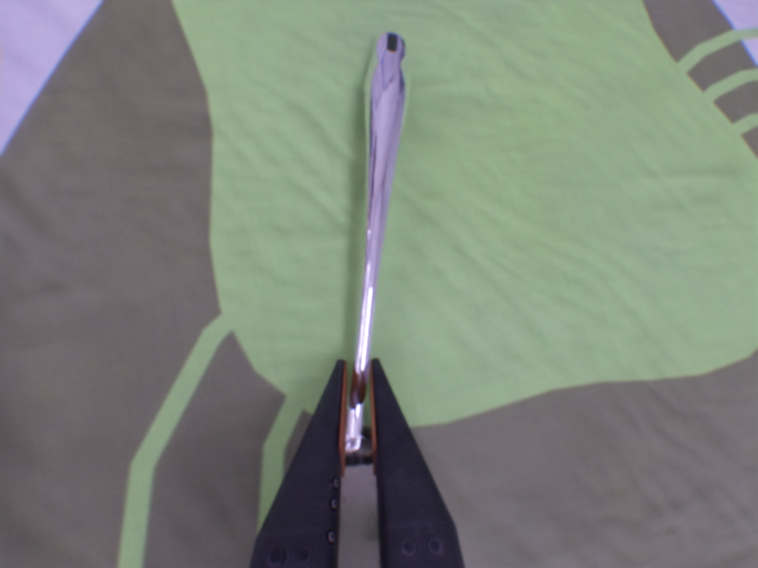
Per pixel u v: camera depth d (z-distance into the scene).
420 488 0.101
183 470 0.151
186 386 0.157
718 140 0.238
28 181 0.162
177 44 0.187
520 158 0.209
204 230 0.171
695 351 0.204
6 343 0.149
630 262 0.208
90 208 0.165
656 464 0.187
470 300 0.187
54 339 0.152
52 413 0.147
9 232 0.157
